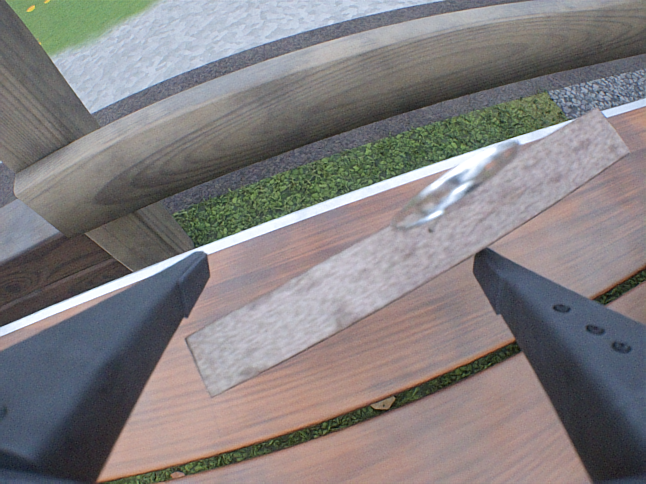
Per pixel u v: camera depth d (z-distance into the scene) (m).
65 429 0.055
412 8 1.195
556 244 0.253
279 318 0.112
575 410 0.067
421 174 0.285
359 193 0.283
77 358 0.070
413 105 0.539
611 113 0.299
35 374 0.063
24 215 0.638
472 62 0.494
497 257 0.121
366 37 0.436
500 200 0.112
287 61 0.429
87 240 0.657
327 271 0.113
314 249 0.267
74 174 0.423
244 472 0.212
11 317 0.762
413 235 0.112
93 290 0.270
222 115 0.441
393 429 0.216
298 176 0.941
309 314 0.111
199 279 0.126
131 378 0.080
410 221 0.113
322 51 0.431
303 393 0.230
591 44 0.519
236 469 0.213
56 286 0.737
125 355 0.079
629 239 0.249
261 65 0.431
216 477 0.212
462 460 0.205
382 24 1.165
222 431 0.224
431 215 0.090
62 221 0.479
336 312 0.110
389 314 0.245
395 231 0.079
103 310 0.091
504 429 0.209
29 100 0.350
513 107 0.982
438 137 0.956
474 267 0.132
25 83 0.336
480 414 0.215
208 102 0.419
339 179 0.928
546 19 0.451
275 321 0.112
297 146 0.535
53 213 0.459
